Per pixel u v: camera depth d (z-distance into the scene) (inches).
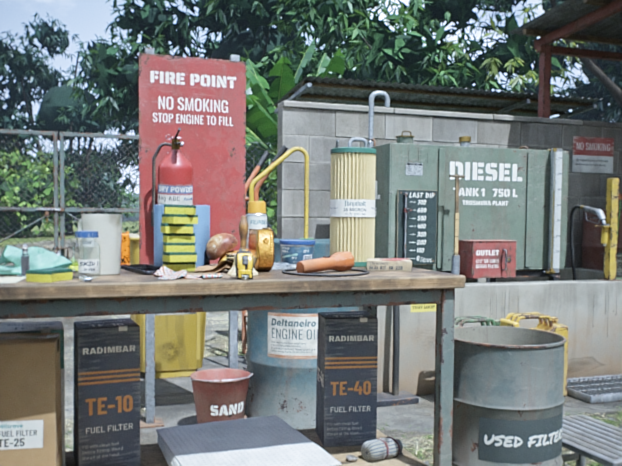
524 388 84.04
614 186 169.40
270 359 129.54
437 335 76.62
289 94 264.50
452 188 167.26
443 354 75.86
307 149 199.54
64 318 262.88
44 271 63.14
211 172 130.86
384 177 164.41
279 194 200.36
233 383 122.68
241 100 132.00
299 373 128.02
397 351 147.48
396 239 163.15
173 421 132.53
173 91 127.84
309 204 200.62
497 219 171.76
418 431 127.87
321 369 88.17
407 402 145.94
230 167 131.98
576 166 229.70
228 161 131.80
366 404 86.93
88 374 76.63
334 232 88.14
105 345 77.21
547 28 226.90
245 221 72.83
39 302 62.45
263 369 130.61
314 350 128.01
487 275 163.30
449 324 75.91
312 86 256.09
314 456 76.61
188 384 161.59
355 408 86.74
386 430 128.27
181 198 122.45
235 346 134.57
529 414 84.27
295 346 127.77
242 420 89.98
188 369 168.92
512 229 173.31
